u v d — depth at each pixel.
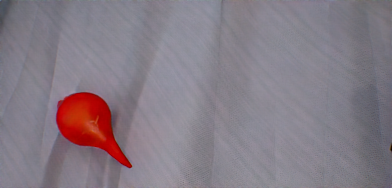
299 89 0.120
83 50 0.149
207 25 0.131
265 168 0.112
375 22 0.123
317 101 0.117
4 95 0.148
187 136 0.116
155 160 0.119
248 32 0.133
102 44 0.147
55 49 0.153
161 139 0.121
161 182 0.114
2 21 0.166
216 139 0.119
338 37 0.124
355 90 0.115
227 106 0.123
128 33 0.145
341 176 0.107
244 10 0.135
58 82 0.146
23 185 0.131
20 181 0.132
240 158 0.116
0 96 0.149
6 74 0.153
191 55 0.129
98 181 0.123
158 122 0.125
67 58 0.149
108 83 0.138
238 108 0.123
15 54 0.156
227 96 0.125
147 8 0.148
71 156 0.131
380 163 0.105
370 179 0.104
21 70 0.151
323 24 0.127
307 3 0.132
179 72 0.129
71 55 0.149
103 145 0.120
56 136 0.136
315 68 0.121
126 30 0.146
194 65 0.126
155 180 0.115
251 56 0.130
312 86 0.119
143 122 0.128
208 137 0.118
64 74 0.146
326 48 0.123
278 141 0.115
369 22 0.124
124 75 0.137
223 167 0.116
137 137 0.126
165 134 0.121
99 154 0.127
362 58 0.119
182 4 0.143
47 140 0.136
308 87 0.119
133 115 0.130
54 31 0.157
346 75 0.118
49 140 0.136
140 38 0.143
